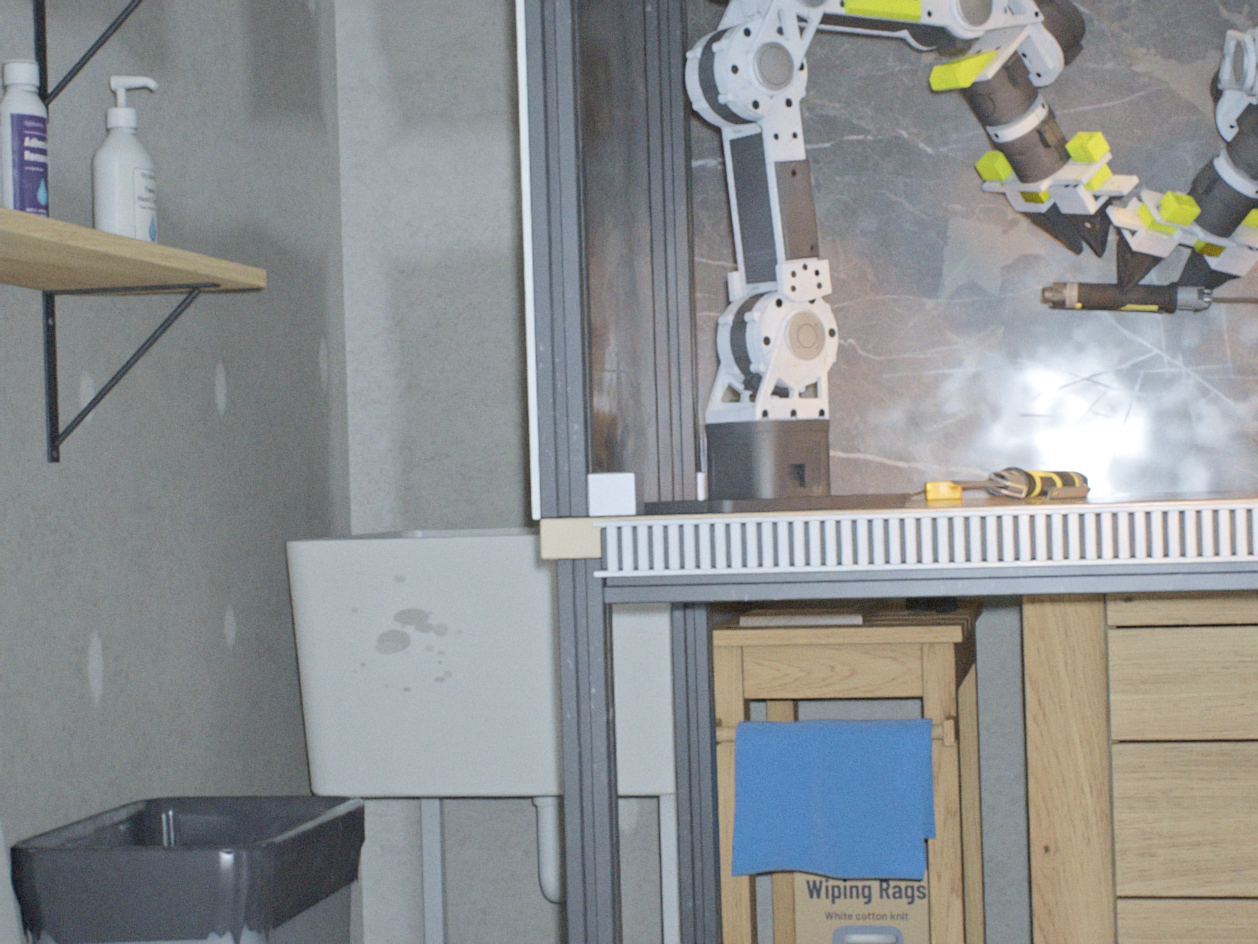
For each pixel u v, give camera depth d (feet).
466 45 11.266
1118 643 8.382
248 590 9.982
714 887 8.012
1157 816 8.358
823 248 8.094
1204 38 7.856
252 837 8.580
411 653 9.450
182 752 9.210
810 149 8.101
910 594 6.117
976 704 10.519
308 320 10.862
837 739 8.896
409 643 9.422
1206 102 7.855
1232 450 7.843
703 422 8.173
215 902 7.392
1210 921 8.325
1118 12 7.907
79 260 7.099
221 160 9.822
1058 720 8.482
